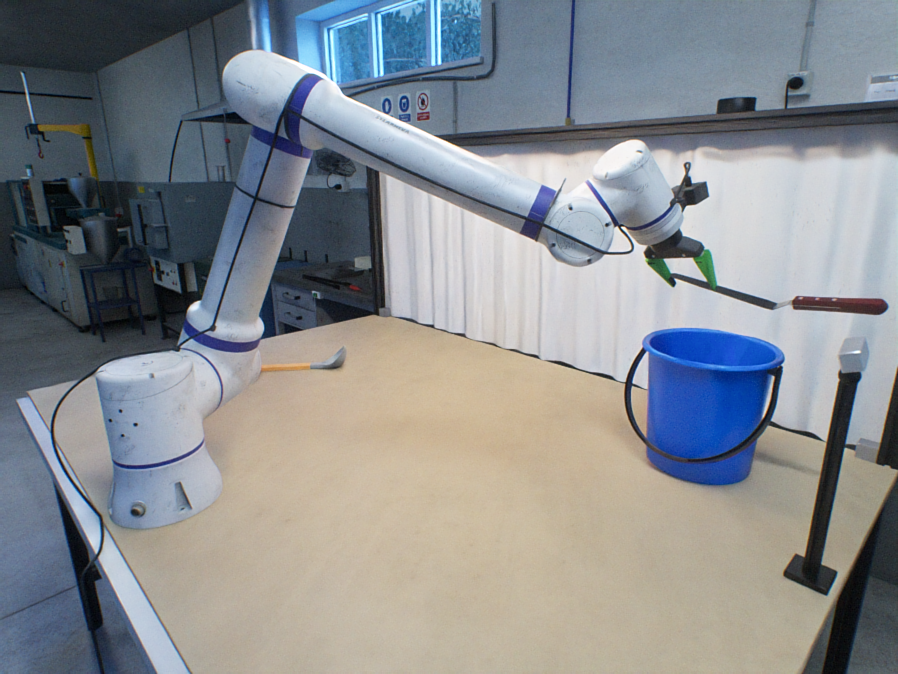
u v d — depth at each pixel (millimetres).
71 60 6673
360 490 1122
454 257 2127
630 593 845
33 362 4501
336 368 1816
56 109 7355
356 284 3207
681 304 1501
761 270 1347
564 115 2596
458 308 2179
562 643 757
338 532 992
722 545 951
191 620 802
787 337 1348
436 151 856
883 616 1901
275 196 1051
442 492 1112
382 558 925
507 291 1950
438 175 858
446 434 1356
